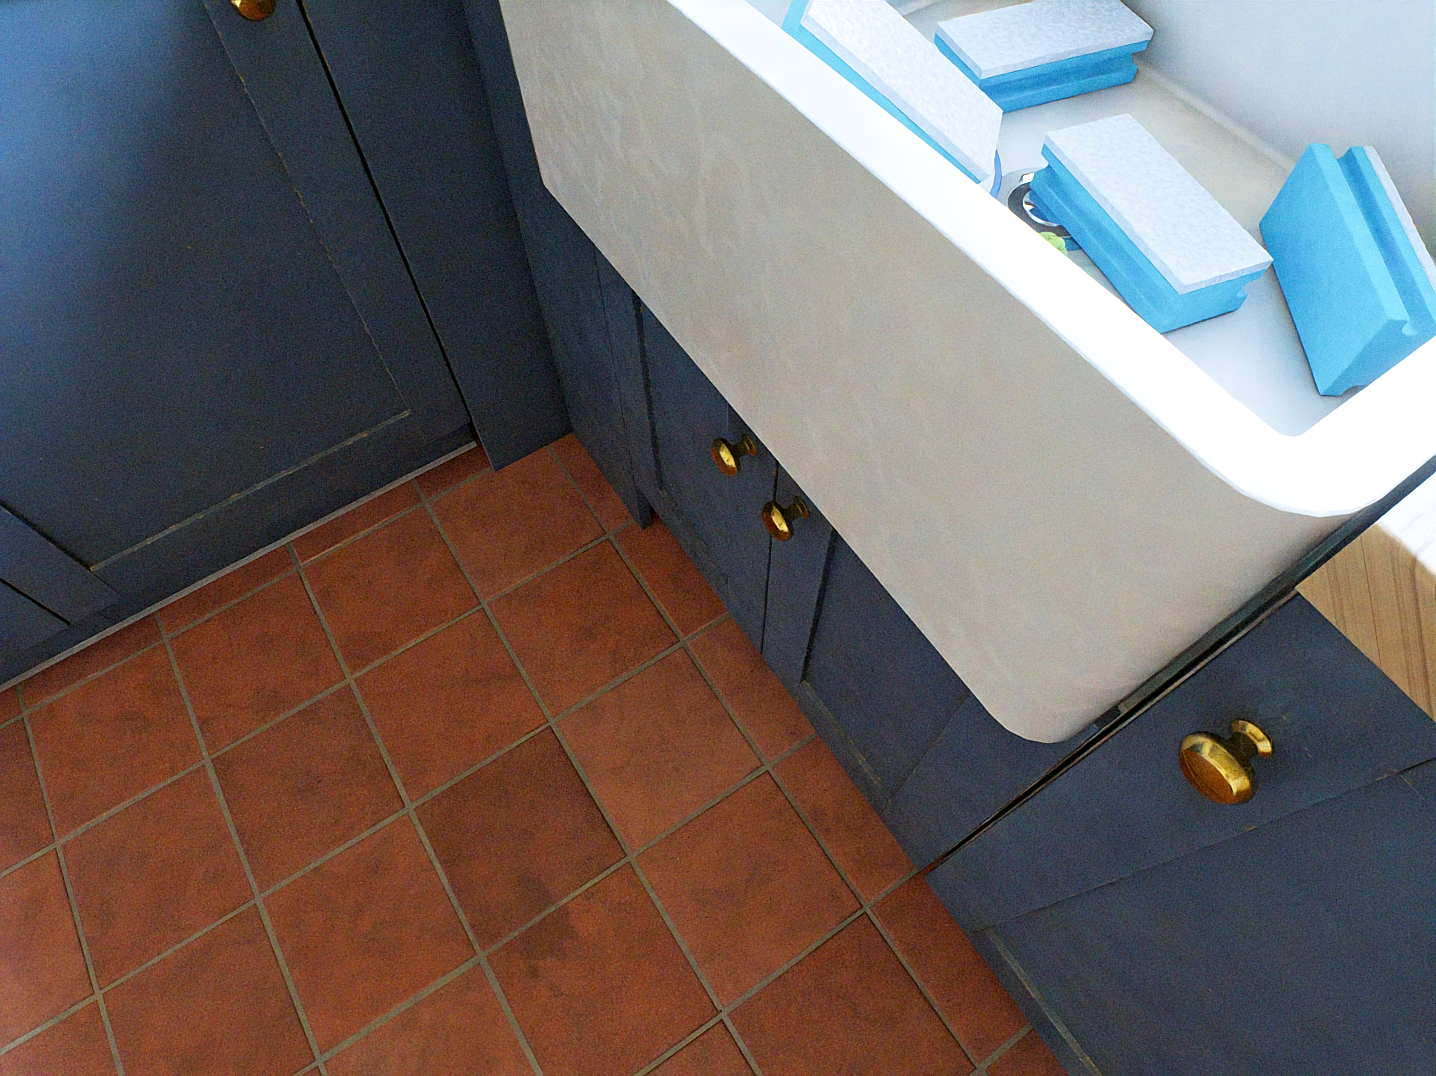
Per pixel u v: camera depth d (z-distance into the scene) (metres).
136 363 0.869
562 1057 0.940
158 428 0.941
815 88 0.336
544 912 1.018
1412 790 0.309
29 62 0.632
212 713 1.142
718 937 1.001
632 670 1.170
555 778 1.096
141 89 0.691
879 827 1.062
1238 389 0.537
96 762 1.109
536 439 1.328
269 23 0.703
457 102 0.853
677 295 0.547
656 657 1.179
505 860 1.047
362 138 0.825
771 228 0.397
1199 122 0.674
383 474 1.287
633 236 0.561
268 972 0.984
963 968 0.981
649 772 1.100
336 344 0.997
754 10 0.365
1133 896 0.540
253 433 1.022
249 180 0.800
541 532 1.277
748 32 0.357
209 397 0.950
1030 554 0.349
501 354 1.151
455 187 0.924
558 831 1.064
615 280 0.799
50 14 0.617
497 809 1.077
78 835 1.062
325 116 0.788
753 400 0.526
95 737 1.126
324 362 1.006
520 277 1.070
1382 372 0.509
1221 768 0.341
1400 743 0.294
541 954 0.993
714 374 0.562
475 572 1.245
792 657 0.919
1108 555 0.305
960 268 0.296
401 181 0.882
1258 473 0.244
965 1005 0.961
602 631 1.197
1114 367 0.264
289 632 1.201
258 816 1.074
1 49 0.615
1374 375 0.512
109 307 0.810
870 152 0.316
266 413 1.012
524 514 1.294
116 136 0.706
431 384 1.119
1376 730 0.301
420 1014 0.963
